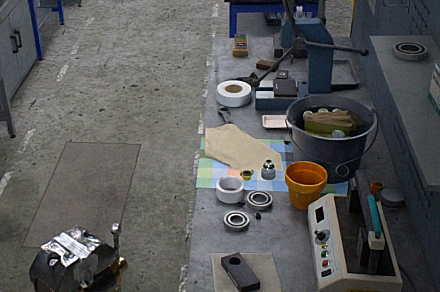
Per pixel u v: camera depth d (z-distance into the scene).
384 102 2.510
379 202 2.008
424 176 1.335
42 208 3.638
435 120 1.511
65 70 5.155
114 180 3.807
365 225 1.917
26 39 4.983
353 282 1.752
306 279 1.904
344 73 2.971
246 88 2.835
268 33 4.680
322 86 2.705
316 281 1.854
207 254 2.033
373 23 2.747
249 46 3.322
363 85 2.866
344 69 3.004
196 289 1.910
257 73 3.057
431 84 1.575
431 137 1.453
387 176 2.291
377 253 1.700
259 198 2.250
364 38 2.944
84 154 4.076
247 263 1.982
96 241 2.589
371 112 2.252
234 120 2.711
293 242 2.044
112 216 3.521
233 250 2.038
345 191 2.238
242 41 3.253
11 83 4.675
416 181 2.035
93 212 3.566
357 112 2.327
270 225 2.124
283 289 1.879
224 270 1.965
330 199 2.040
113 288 2.736
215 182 2.350
